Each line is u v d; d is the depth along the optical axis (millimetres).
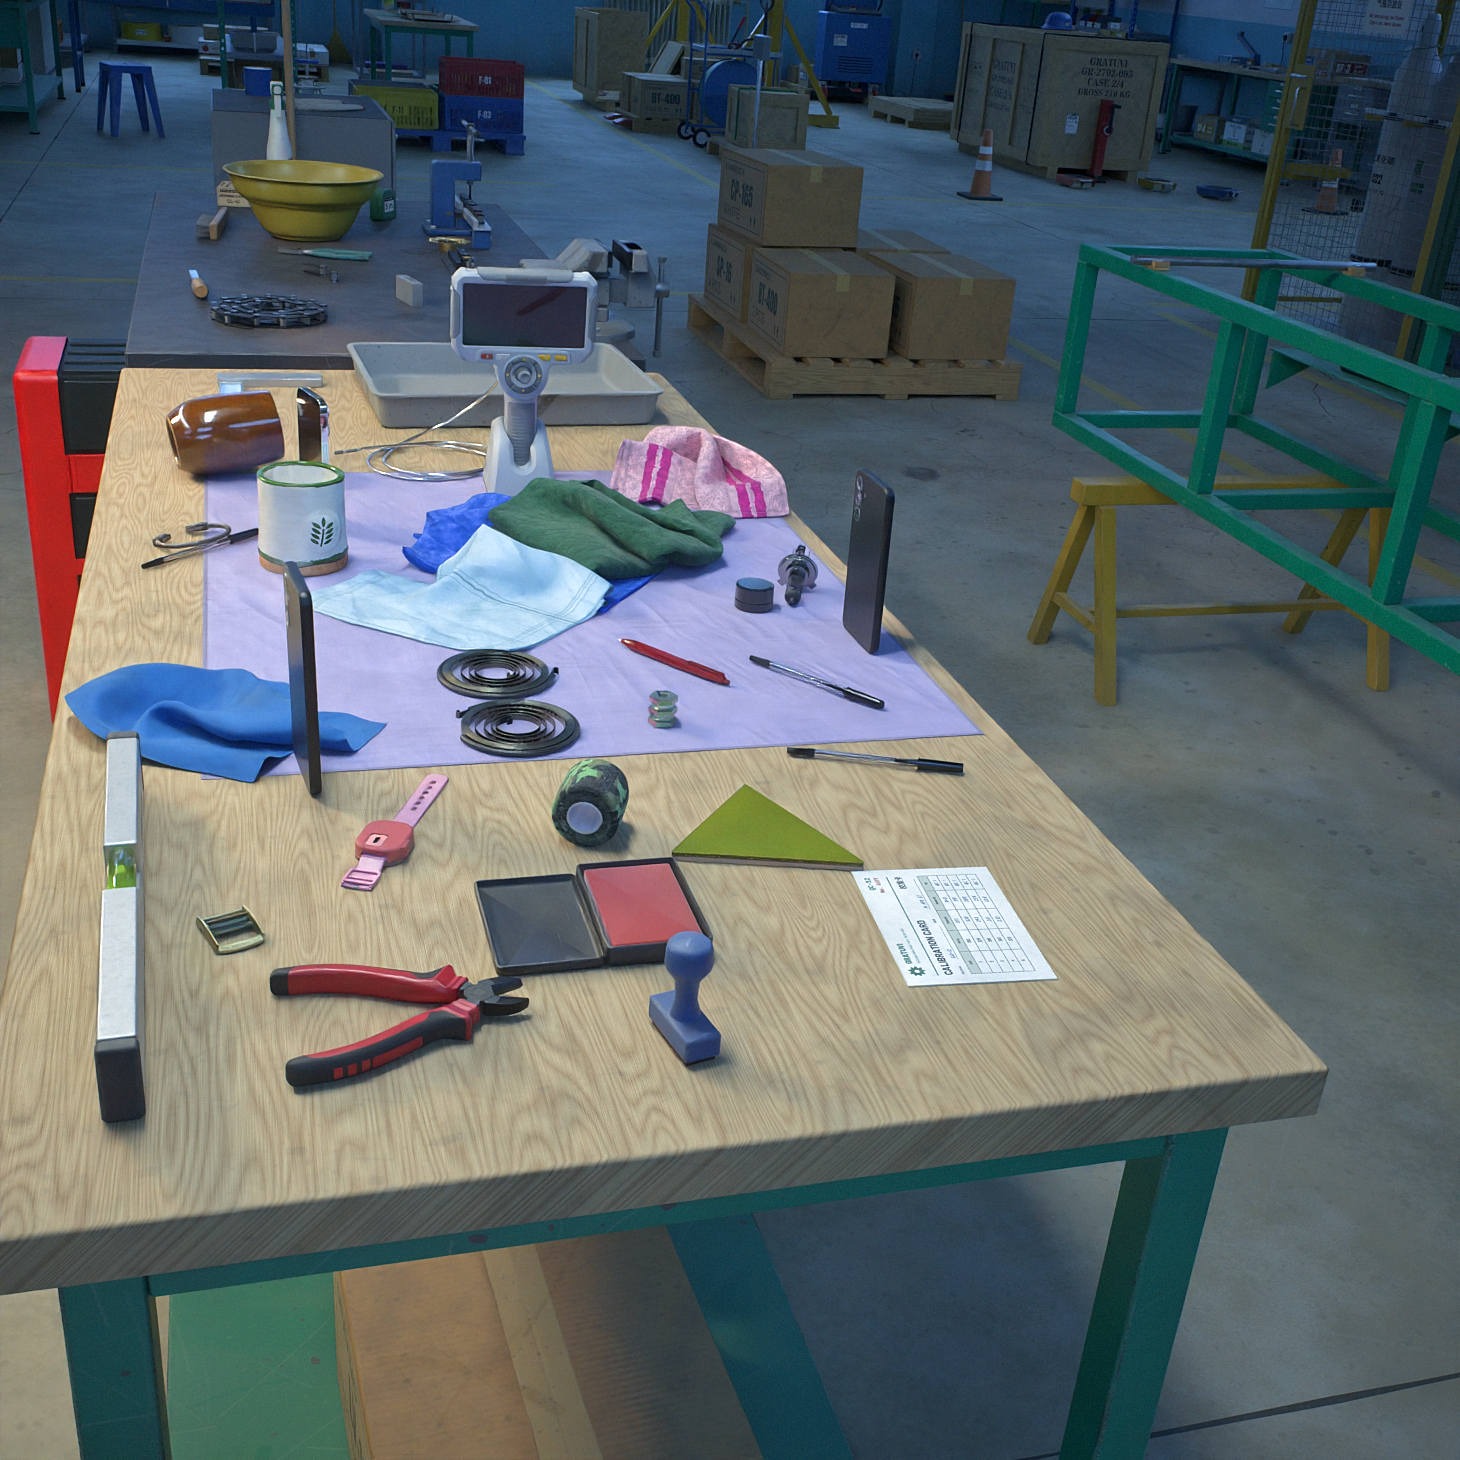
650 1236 1532
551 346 1893
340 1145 901
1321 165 7935
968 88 14210
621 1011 1033
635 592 1698
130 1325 901
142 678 1364
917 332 6042
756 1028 1028
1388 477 3616
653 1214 975
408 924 1104
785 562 1721
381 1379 1358
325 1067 938
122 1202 848
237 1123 910
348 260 3225
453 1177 885
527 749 1340
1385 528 3830
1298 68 7648
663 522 1795
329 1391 1590
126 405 2183
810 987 1073
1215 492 3483
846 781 1346
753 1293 1748
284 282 2987
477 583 1646
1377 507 3597
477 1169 892
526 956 1075
